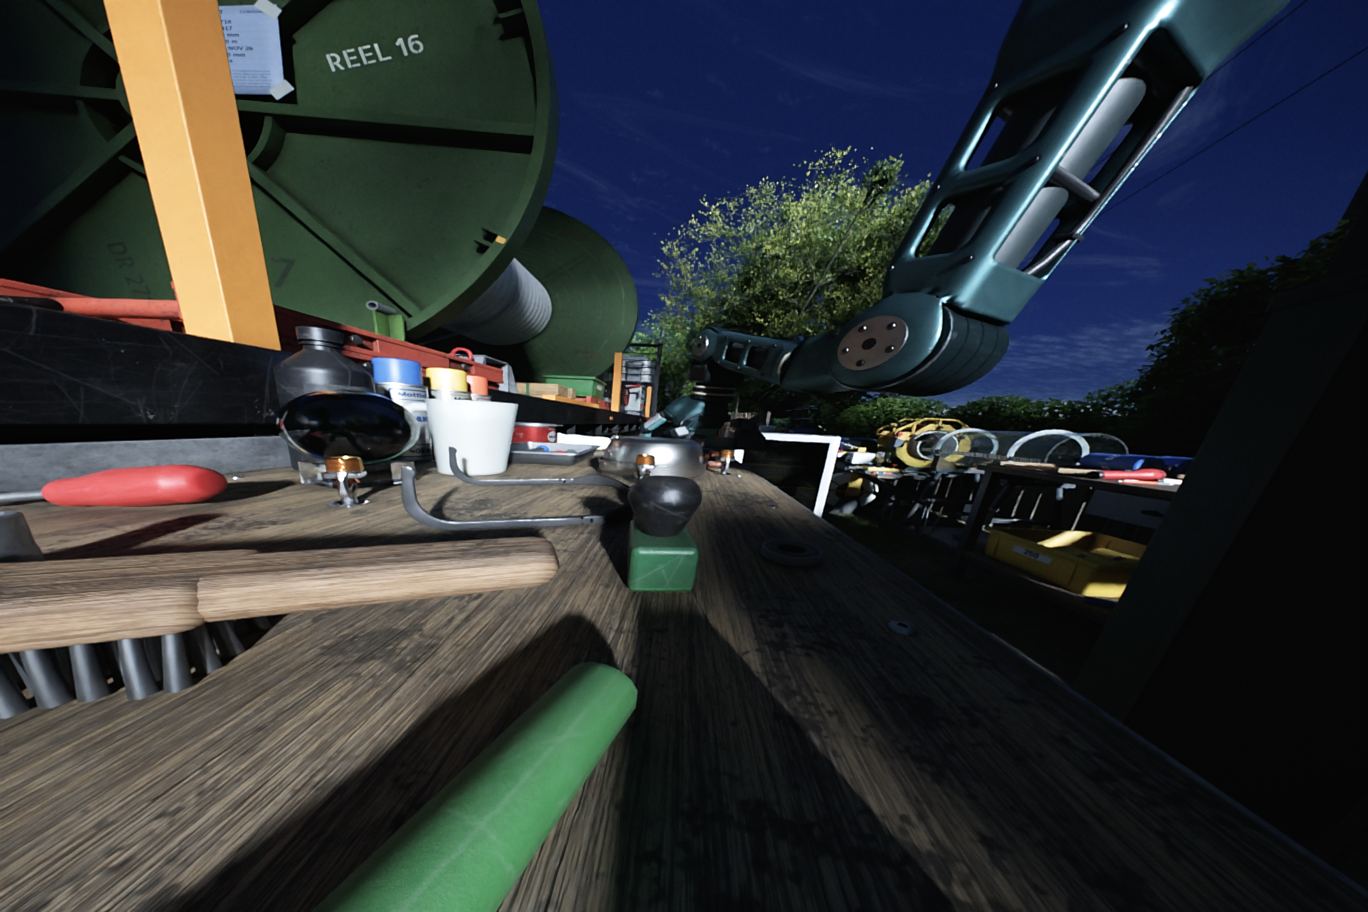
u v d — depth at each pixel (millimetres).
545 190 1198
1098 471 1120
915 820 68
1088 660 330
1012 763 81
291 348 522
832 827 66
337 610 130
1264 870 63
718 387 497
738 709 93
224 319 388
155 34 322
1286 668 204
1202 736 235
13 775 69
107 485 221
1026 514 2119
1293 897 59
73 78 1148
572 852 61
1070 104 177
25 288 456
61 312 268
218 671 98
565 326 3212
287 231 1275
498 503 298
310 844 60
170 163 349
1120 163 206
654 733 85
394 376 480
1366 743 173
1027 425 6059
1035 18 183
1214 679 235
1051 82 189
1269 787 201
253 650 107
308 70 1143
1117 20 163
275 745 77
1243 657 224
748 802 70
